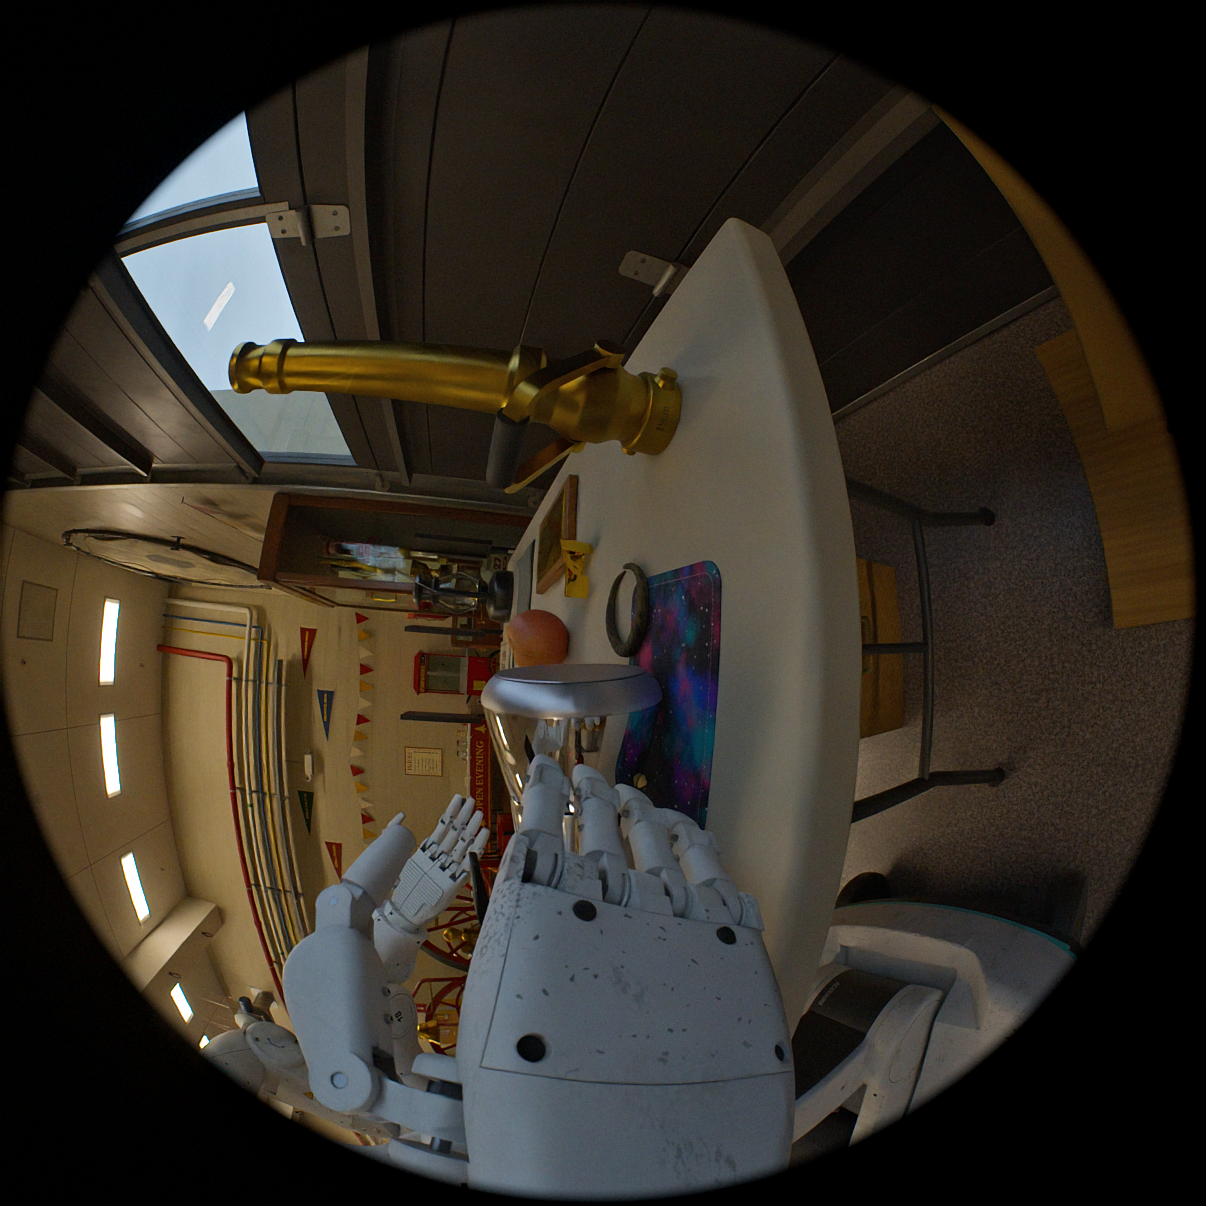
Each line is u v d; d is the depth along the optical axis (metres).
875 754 0.739
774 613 0.175
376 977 0.058
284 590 1.701
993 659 0.506
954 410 0.572
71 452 0.617
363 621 5.480
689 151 0.303
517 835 0.093
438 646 5.862
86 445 0.633
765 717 0.172
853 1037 0.222
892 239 0.353
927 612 0.452
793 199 0.345
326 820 4.817
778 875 0.143
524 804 0.121
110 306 0.240
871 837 0.690
